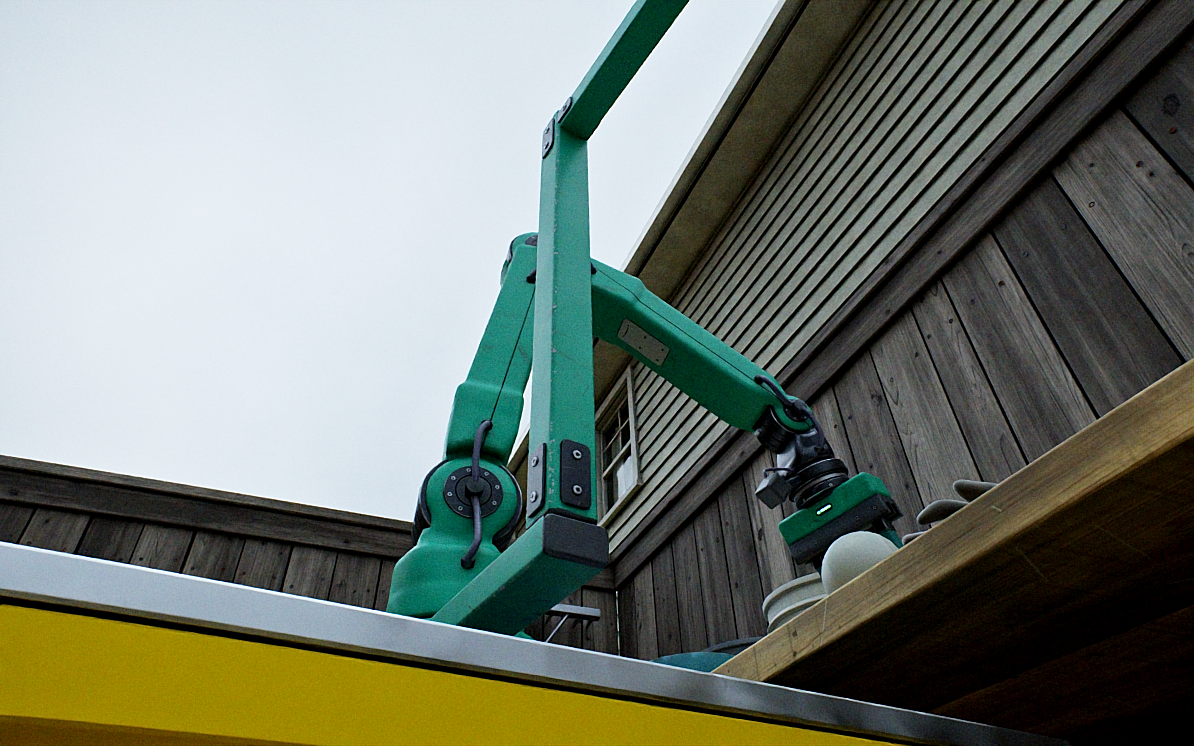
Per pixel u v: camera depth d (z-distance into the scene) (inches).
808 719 14.36
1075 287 49.14
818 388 71.79
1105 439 16.66
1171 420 15.46
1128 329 45.10
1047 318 50.60
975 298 56.92
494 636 11.97
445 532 24.20
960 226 59.24
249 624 10.20
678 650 85.72
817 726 14.51
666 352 33.99
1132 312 45.11
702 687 13.50
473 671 11.57
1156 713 30.08
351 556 94.14
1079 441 17.22
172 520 87.76
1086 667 25.62
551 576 16.39
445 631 11.59
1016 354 52.20
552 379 18.79
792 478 30.66
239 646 10.04
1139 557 19.15
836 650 23.70
